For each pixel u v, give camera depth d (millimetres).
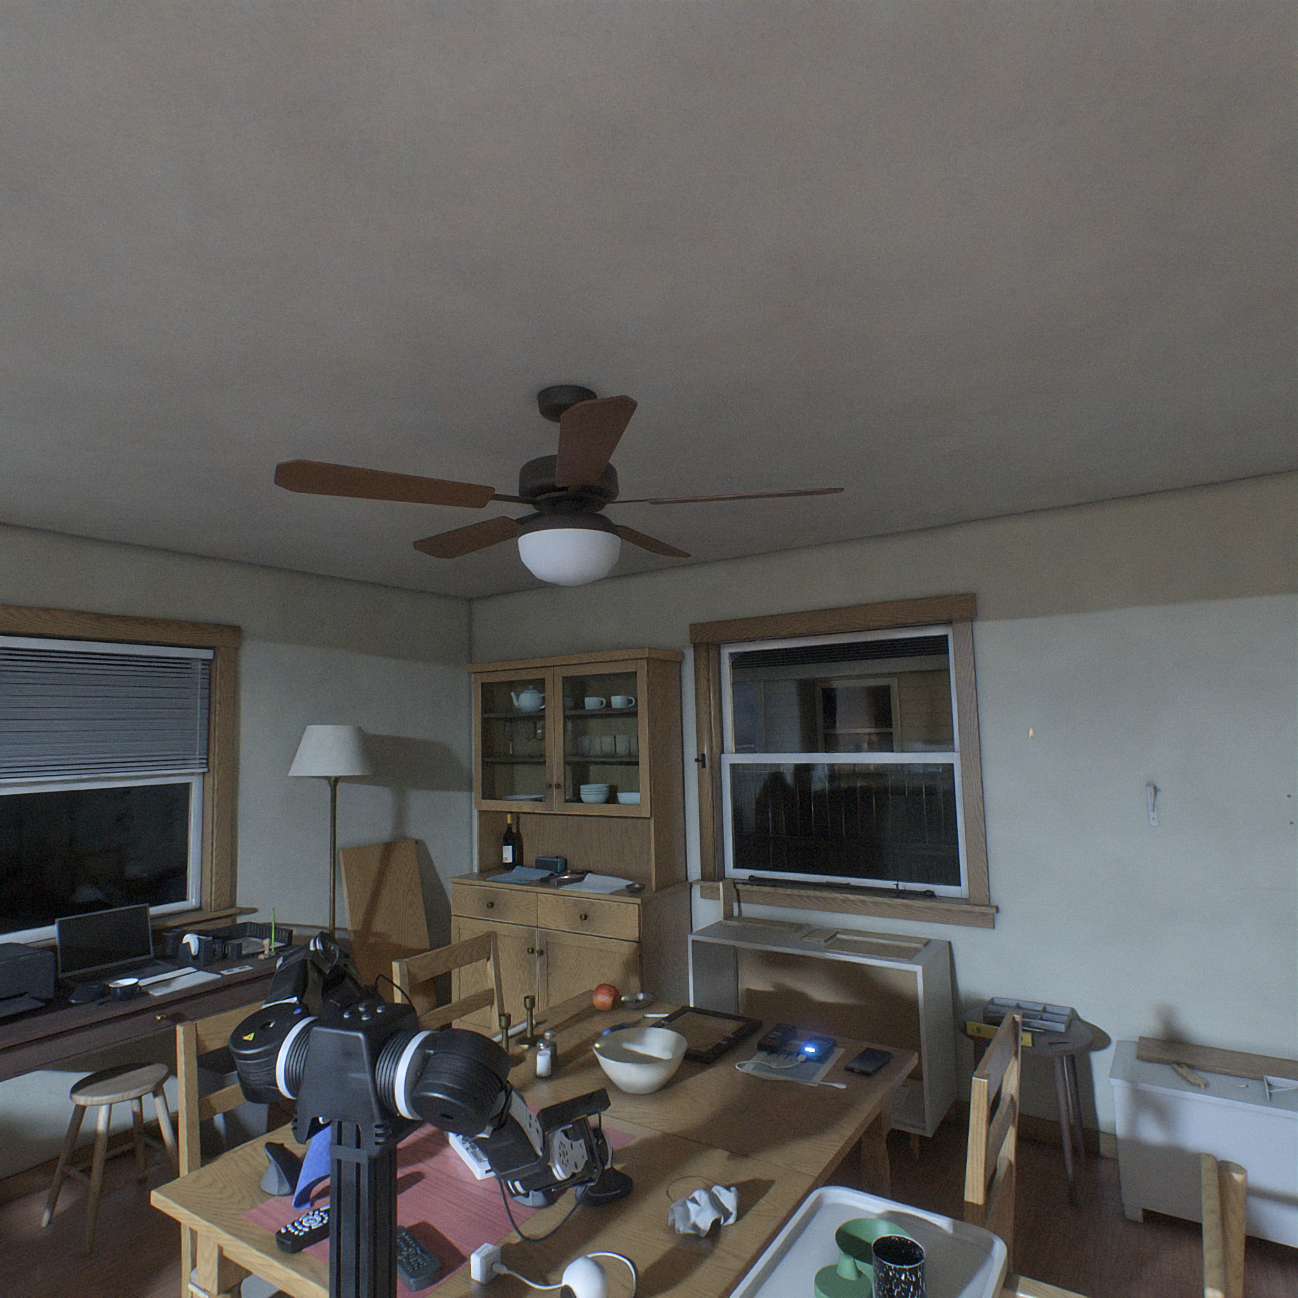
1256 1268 2366
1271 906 2777
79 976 3014
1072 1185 2700
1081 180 1262
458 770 4820
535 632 4697
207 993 2961
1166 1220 2603
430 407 2067
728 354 1818
